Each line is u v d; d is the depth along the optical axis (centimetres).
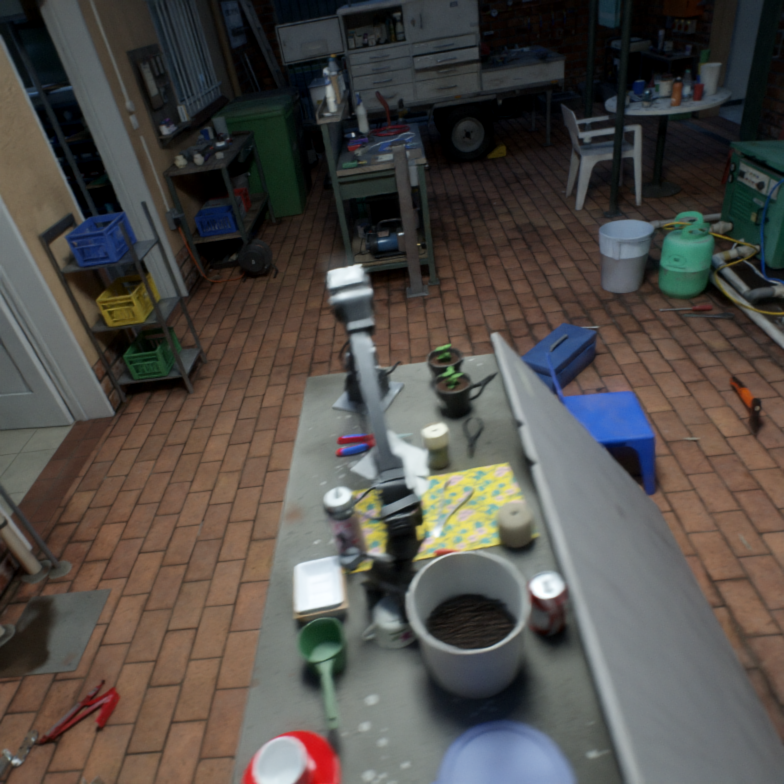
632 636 111.0
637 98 469.3
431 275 412.1
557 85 619.5
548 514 118.8
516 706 95.6
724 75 645.6
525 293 384.2
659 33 714.2
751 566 199.7
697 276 338.2
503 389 166.4
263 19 776.8
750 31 652.4
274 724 98.8
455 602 105.7
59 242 303.6
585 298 367.1
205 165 441.8
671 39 712.6
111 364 340.0
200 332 405.9
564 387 295.8
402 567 106.0
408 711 97.4
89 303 324.1
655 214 460.9
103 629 216.5
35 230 285.5
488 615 102.7
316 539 130.8
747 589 193.2
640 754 83.4
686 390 280.4
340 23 574.7
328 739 95.6
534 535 122.6
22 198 278.9
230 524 251.0
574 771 86.9
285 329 391.0
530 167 609.6
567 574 106.8
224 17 662.4
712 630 169.3
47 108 409.6
